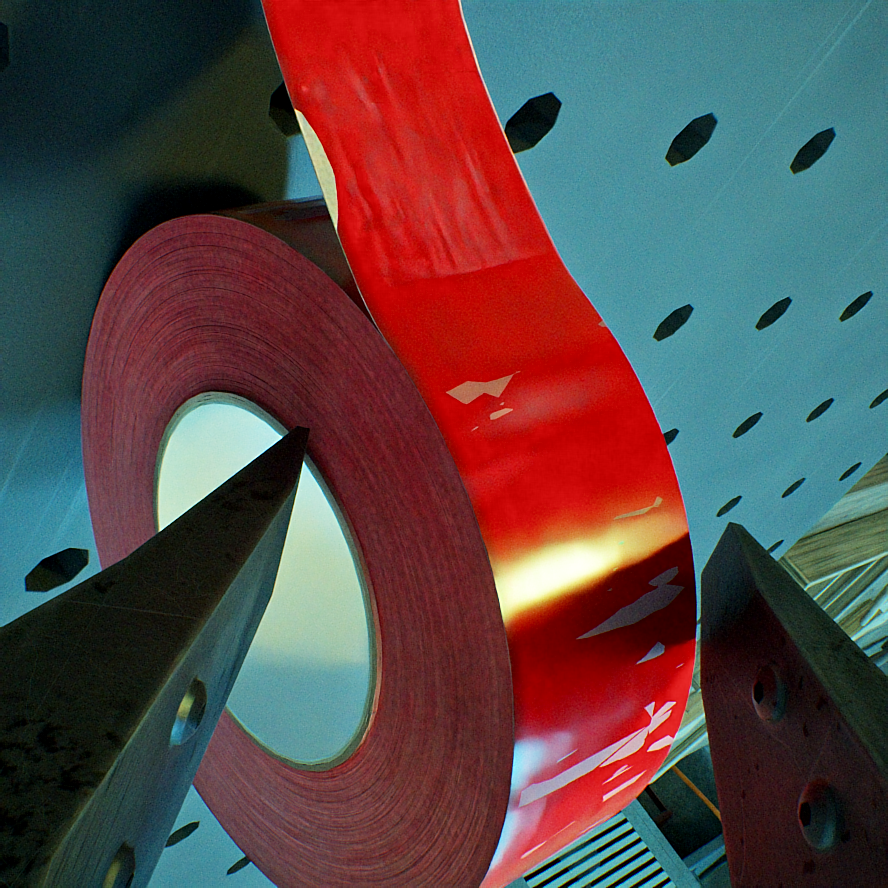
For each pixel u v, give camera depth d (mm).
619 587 148
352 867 174
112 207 178
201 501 132
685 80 242
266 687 193
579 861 3518
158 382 183
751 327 363
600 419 150
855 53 274
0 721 96
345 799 171
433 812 156
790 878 130
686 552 156
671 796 4260
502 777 144
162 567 119
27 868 84
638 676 153
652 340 327
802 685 132
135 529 200
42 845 86
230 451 194
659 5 219
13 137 160
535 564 140
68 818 88
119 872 107
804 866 128
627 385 155
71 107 161
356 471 151
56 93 158
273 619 201
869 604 2101
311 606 205
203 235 164
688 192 277
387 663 156
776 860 134
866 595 2059
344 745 167
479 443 140
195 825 409
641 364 335
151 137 173
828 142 301
